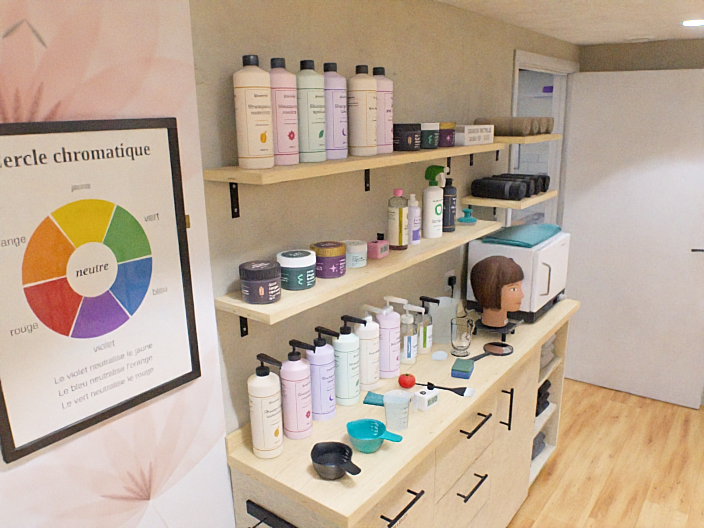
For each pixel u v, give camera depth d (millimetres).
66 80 1015
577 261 3593
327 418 1639
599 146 3355
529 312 2326
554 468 2859
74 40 1015
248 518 1513
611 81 3231
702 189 3085
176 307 1283
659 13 2238
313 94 1359
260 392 1408
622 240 3402
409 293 2154
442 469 1680
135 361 1216
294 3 1445
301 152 1398
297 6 1455
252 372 1530
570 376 3797
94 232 1097
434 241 1944
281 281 1437
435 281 2312
